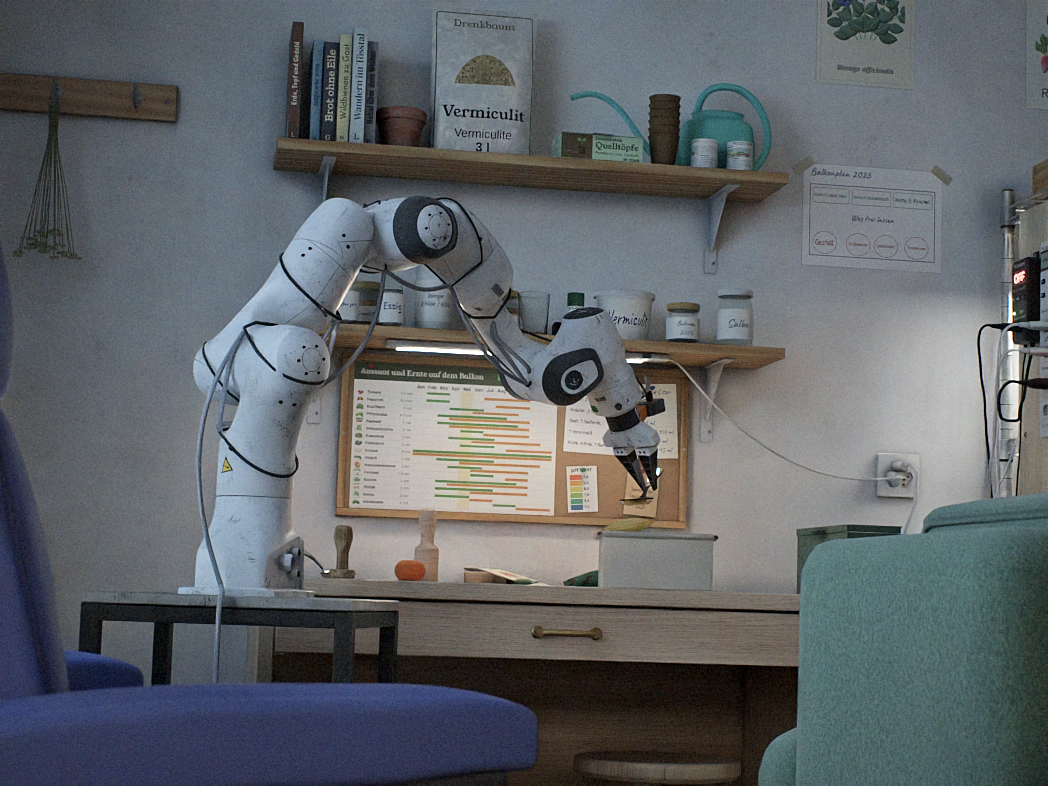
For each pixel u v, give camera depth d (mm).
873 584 1820
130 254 3756
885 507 3959
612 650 3169
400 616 3117
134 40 3797
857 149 4024
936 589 1660
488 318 3169
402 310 3683
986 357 4027
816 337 3970
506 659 3735
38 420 3697
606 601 3165
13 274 3716
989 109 4081
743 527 3906
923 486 3977
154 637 2994
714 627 3201
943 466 3989
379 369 3805
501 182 3860
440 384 3822
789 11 4028
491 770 1212
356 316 3666
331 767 1138
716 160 3780
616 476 3864
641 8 3976
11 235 3722
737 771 3371
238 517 2770
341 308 3657
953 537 1675
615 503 3858
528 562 3827
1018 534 1570
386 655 2955
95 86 3760
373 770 1155
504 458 3829
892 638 1763
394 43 3883
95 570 3688
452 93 3782
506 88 3794
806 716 1987
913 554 1738
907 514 3966
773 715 3606
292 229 3813
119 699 1078
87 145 3763
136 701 1081
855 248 4002
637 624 3180
